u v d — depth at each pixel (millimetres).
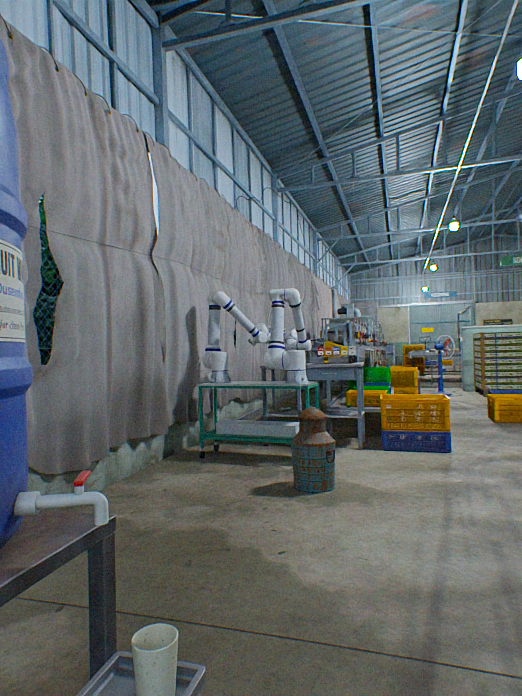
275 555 2296
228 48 5456
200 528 2667
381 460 4095
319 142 7979
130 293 3767
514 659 1527
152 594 1972
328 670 1489
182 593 1971
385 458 4163
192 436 4982
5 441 706
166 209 4342
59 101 3035
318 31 5511
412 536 2481
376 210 13045
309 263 12440
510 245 19857
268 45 5585
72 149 3090
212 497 3210
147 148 4212
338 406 5208
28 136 2804
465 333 9560
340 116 7542
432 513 2805
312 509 2920
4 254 715
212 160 5983
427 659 1531
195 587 2016
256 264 7222
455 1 5573
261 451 4573
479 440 4824
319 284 13045
